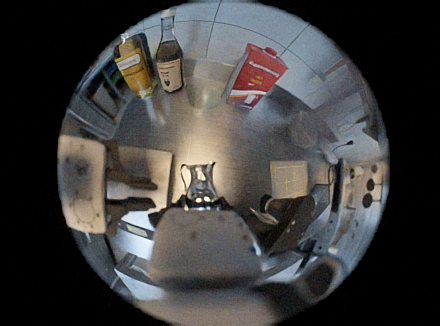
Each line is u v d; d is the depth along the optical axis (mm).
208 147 249
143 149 172
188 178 230
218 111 266
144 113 212
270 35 82
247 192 262
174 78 181
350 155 521
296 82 214
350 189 569
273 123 312
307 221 127
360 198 452
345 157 620
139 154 169
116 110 800
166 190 178
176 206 135
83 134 412
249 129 283
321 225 370
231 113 275
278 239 107
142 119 210
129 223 152
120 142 187
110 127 729
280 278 231
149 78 157
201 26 73
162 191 175
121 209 69
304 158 340
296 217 119
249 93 219
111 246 570
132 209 85
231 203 249
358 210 428
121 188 148
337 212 580
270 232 136
